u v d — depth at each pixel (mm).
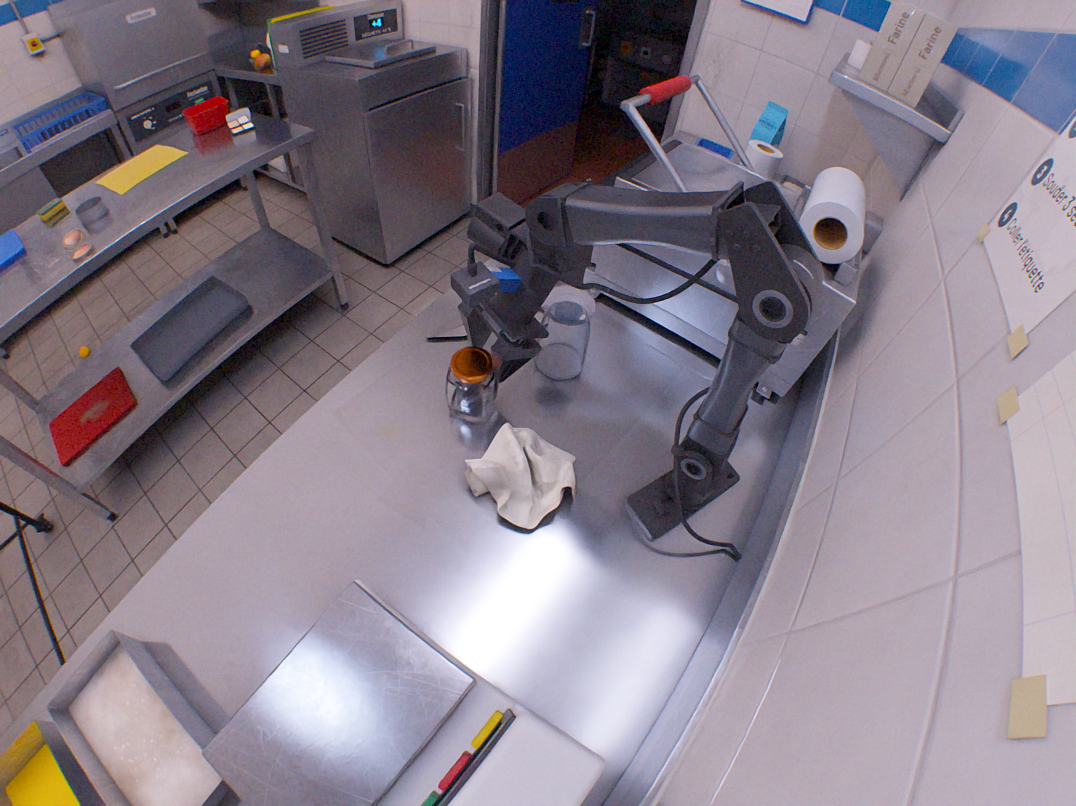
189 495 1454
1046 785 83
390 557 576
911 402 369
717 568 600
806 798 195
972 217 366
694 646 536
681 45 2868
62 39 1430
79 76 1630
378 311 2050
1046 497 155
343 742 369
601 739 464
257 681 457
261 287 1754
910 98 551
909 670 192
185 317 1628
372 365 751
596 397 751
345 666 415
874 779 161
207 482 1494
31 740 314
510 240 535
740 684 385
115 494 1401
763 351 395
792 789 212
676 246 385
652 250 740
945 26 437
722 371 447
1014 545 165
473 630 533
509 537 608
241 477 613
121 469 1464
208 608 498
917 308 445
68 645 1049
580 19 1951
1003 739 111
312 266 1844
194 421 1634
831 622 308
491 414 716
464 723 417
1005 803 93
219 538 555
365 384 728
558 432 708
